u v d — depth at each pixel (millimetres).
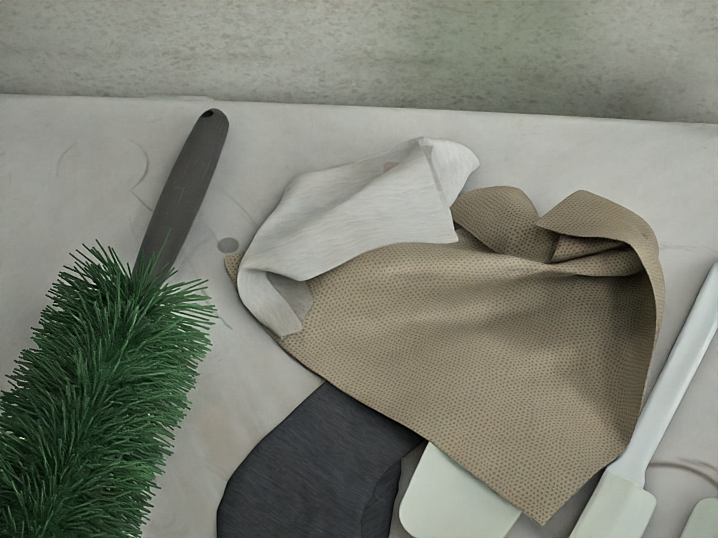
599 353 747
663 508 693
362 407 727
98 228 814
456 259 750
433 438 697
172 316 713
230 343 760
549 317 759
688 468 708
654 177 846
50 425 647
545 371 732
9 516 587
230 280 789
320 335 762
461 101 1018
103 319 693
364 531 681
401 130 870
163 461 709
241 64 1003
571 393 726
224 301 779
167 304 717
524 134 869
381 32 975
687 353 747
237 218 820
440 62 992
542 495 675
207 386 741
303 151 857
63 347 719
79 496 626
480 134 868
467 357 733
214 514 689
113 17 976
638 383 715
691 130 873
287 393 738
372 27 972
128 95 1031
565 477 681
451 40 976
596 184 841
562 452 691
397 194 798
